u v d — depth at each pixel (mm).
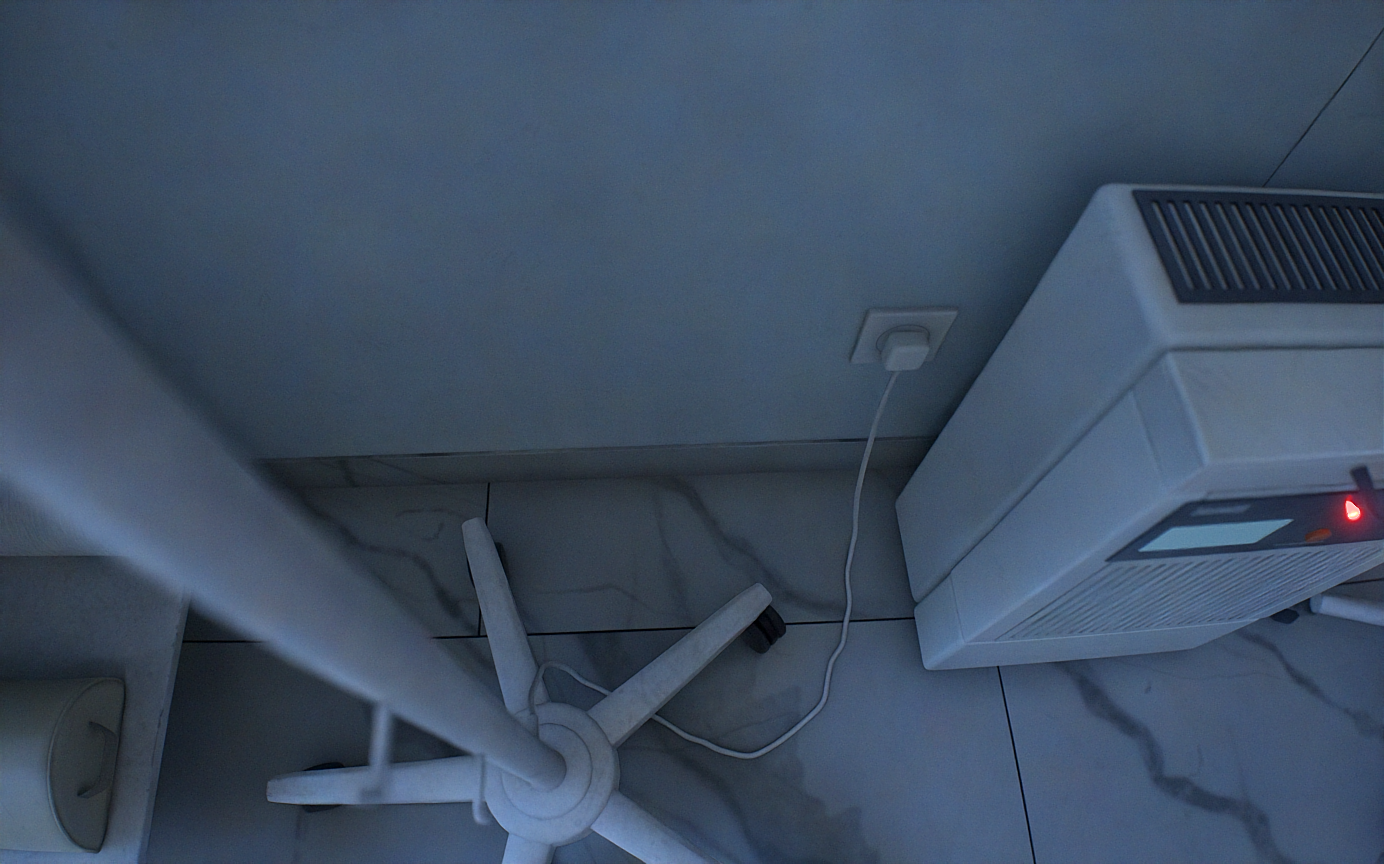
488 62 483
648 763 860
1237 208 503
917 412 909
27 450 114
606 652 916
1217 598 688
